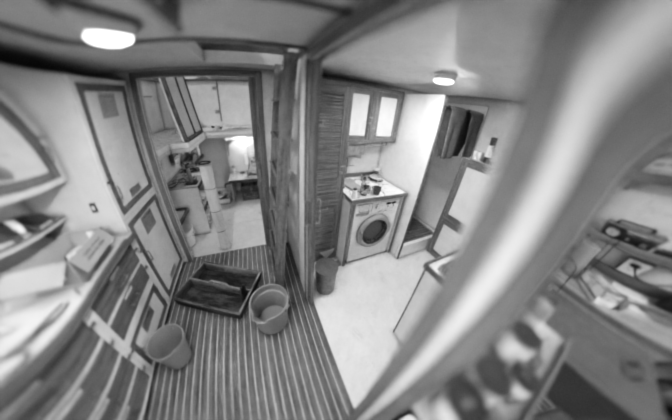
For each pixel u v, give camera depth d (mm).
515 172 200
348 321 1612
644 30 106
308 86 934
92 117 827
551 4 130
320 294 1842
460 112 1584
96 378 642
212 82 2834
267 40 776
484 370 405
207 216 2622
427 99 1621
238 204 3307
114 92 1009
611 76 116
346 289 1914
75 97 698
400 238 2237
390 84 1915
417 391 400
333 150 1642
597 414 518
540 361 486
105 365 701
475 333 264
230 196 3389
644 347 692
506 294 220
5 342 515
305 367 1271
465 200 1935
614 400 489
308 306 1717
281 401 1072
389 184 2245
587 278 894
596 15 113
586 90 129
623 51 111
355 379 1218
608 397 494
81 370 594
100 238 882
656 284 861
